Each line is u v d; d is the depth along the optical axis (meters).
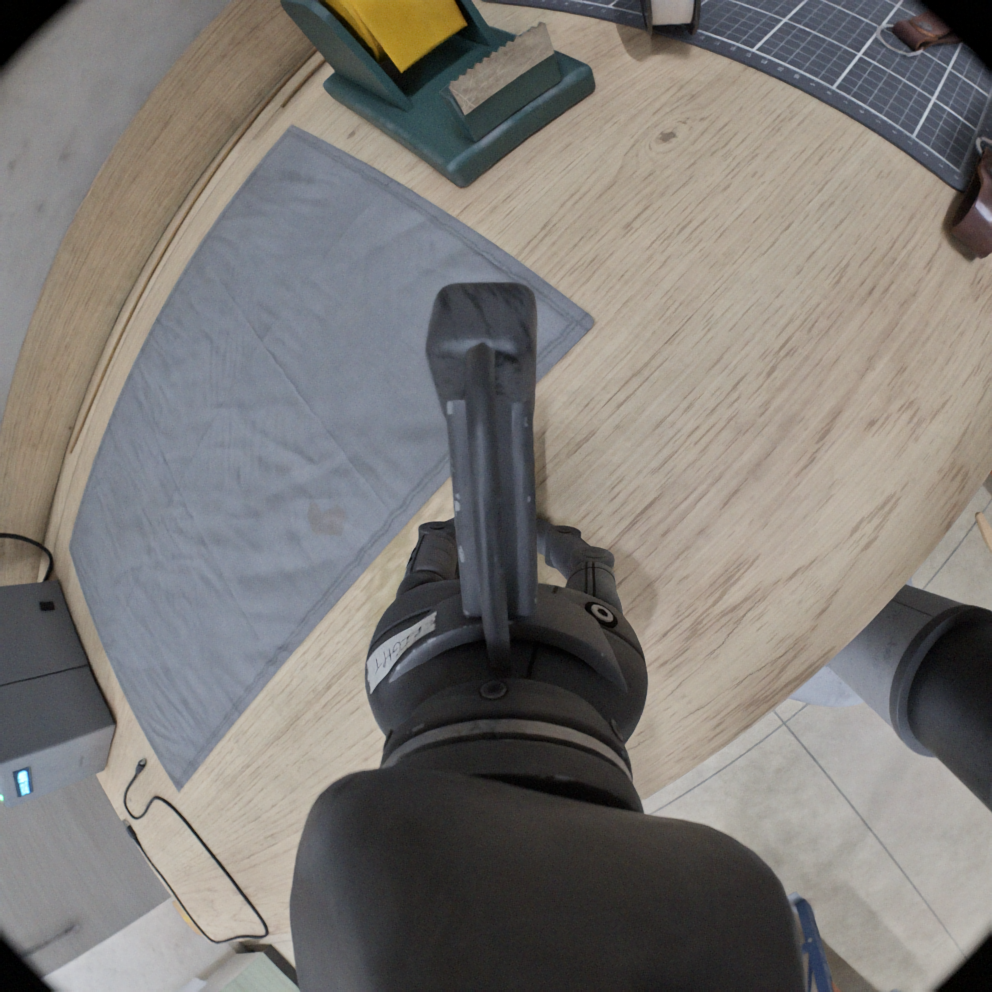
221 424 0.249
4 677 0.253
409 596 0.083
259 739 0.243
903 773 0.669
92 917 0.428
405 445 0.201
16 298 0.237
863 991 0.573
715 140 0.149
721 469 0.156
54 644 0.328
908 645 0.273
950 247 0.112
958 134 0.097
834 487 0.140
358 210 0.214
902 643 0.285
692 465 0.160
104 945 1.011
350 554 0.211
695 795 0.859
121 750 0.338
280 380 0.230
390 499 0.203
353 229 0.215
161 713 0.290
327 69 0.236
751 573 0.152
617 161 0.166
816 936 0.588
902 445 0.129
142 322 0.302
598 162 0.169
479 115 0.154
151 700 0.296
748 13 0.131
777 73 0.132
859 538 0.136
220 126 0.258
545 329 0.178
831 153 0.130
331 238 0.220
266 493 0.233
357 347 0.211
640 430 0.167
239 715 0.248
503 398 0.055
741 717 0.151
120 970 0.958
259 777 0.246
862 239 0.129
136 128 0.205
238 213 0.256
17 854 0.397
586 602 0.082
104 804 0.660
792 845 0.759
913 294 0.123
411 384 0.200
